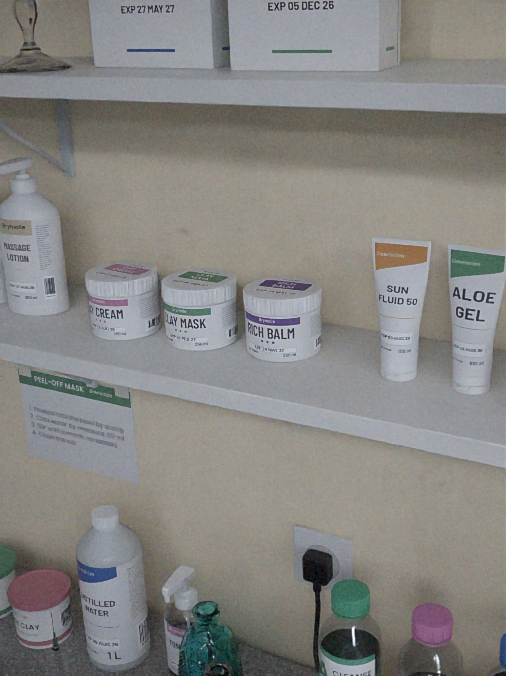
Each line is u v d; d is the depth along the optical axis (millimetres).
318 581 1191
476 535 1091
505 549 1078
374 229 1028
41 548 1508
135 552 1237
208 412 1235
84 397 1340
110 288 1044
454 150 954
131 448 1326
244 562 1292
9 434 1454
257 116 1054
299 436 1173
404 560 1155
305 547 1215
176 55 930
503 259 849
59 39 1157
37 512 1483
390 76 784
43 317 1152
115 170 1180
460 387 893
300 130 1033
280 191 1071
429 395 897
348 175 1022
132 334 1063
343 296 1075
